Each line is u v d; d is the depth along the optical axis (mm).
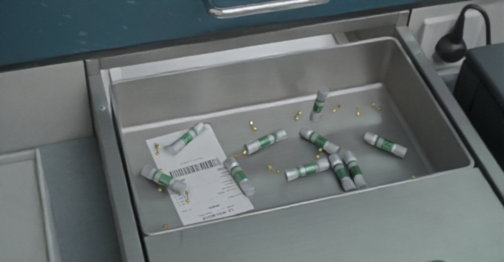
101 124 839
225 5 855
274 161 923
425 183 807
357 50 966
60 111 916
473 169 824
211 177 902
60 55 839
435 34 992
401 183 807
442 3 969
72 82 890
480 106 887
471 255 748
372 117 981
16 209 754
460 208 787
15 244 727
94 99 864
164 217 860
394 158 935
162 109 943
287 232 757
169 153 924
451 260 743
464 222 775
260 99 979
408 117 966
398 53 961
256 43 929
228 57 1066
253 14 875
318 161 909
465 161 843
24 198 764
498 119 856
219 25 873
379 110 988
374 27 1039
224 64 920
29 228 740
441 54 1001
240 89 956
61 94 898
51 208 831
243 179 885
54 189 897
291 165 920
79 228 861
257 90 966
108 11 816
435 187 804
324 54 955
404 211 781
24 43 815
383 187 802
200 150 929
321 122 971
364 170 920
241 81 947
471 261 743
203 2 818
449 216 779
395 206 785
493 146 877
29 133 927
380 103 999
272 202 881
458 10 986
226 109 973
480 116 891
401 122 976
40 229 739
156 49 893
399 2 926
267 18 885
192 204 873
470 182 811
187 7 842
